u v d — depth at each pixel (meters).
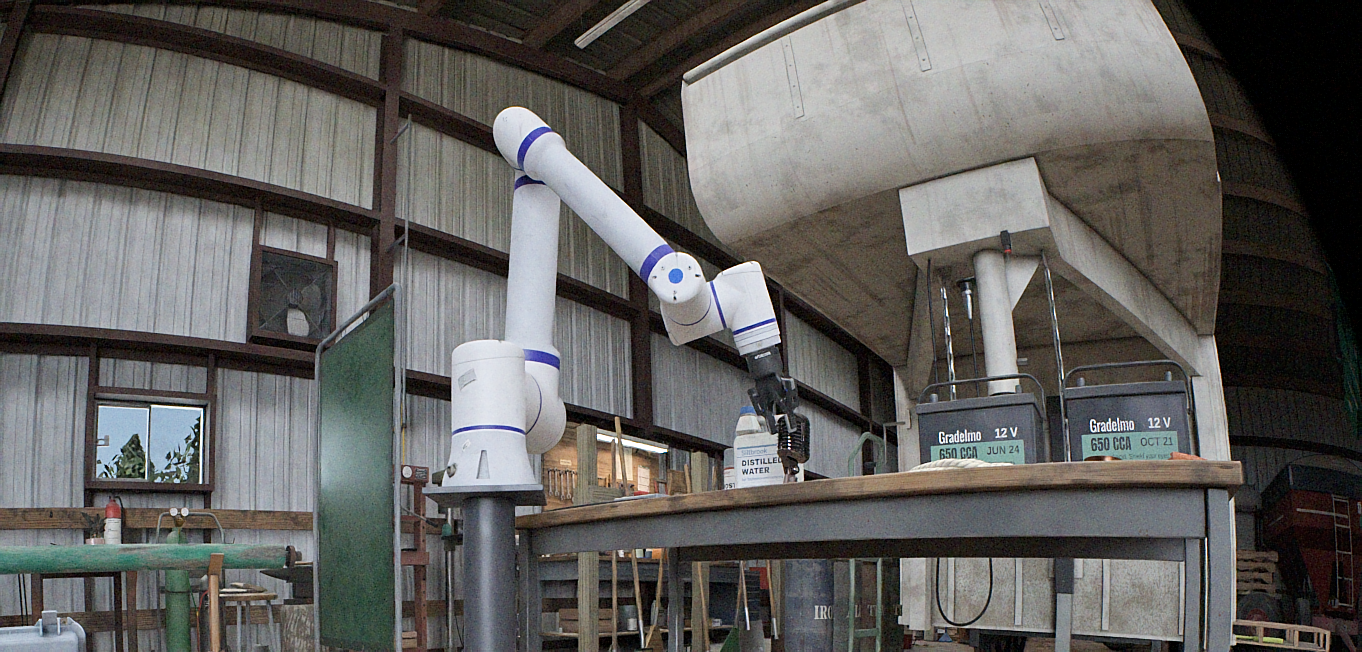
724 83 2.092
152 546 2.237
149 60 4.307
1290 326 5.261
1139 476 0.609
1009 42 1.221
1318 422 5.865
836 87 1.743
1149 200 1.346
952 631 10.513
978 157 1.552
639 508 1.322
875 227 2.127
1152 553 0.972
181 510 4.353
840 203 2.012
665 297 1.191
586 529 1.496
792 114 1.897
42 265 4.100
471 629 1.383
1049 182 1.530
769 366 1.305
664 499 1.270
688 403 8.758
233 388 5.162
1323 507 4.390
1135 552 1.004
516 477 1.319
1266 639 2.412
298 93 5.180
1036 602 3.063
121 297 4.542
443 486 1.293
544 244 1.459
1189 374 2.095
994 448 1.100
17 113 3.719
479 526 1.356
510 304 1.497
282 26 4.978
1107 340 2.547
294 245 5.353
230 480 5.216
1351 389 1.792
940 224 1.752
